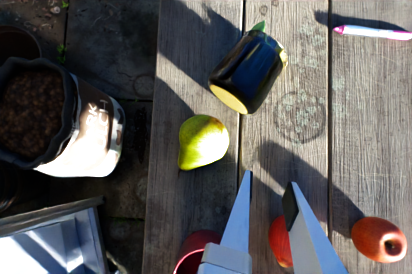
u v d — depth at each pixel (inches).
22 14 48.67
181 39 15.97
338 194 15.06
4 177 34.84
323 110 15.53
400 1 16.16
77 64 47.68
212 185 15.13
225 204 15.02
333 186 15.10
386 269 14.66
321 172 15.18
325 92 15.64
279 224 12.99
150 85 47.28
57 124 28.78
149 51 47.92
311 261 3.88
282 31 16.01
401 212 14.95
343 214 14.95
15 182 36.55
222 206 15.01
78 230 39.02
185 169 14.34
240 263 3.13
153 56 47.83
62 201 45.40
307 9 16.14
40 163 27.98
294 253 4.70
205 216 14.96
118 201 45.37
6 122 28.33
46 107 28.51
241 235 3.84
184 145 12.90
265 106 15.56
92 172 39.42
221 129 12.91
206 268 2.55
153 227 14.91
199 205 15.02
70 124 28.10
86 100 31.99
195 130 12.49
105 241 44.72
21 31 38.85
